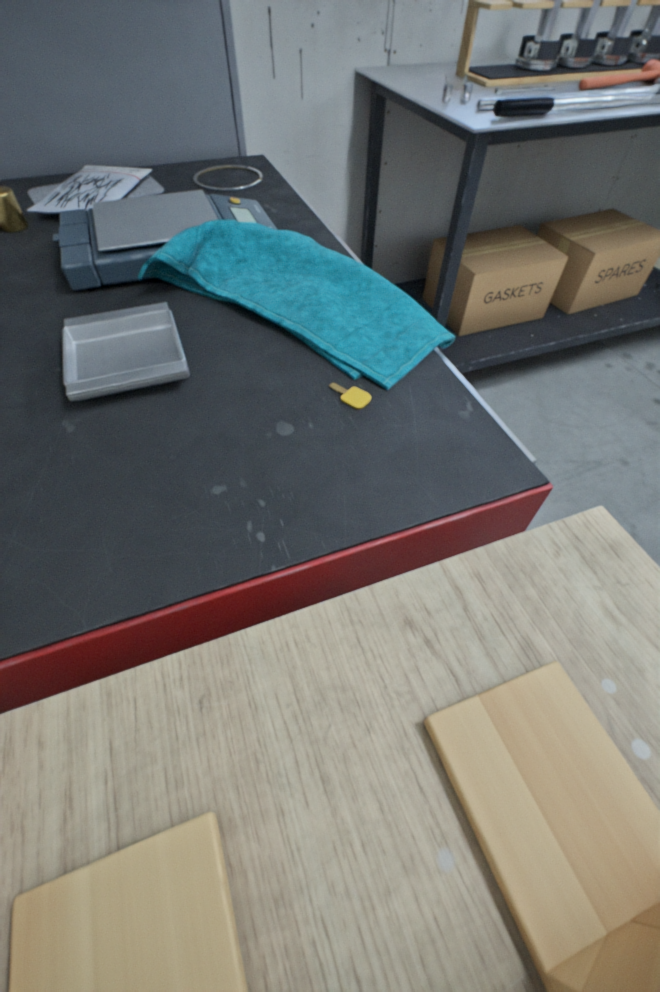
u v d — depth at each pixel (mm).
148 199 613
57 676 310
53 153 787
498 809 223
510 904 205
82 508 347
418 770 243
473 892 213
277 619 294
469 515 355
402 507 352
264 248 552
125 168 774
